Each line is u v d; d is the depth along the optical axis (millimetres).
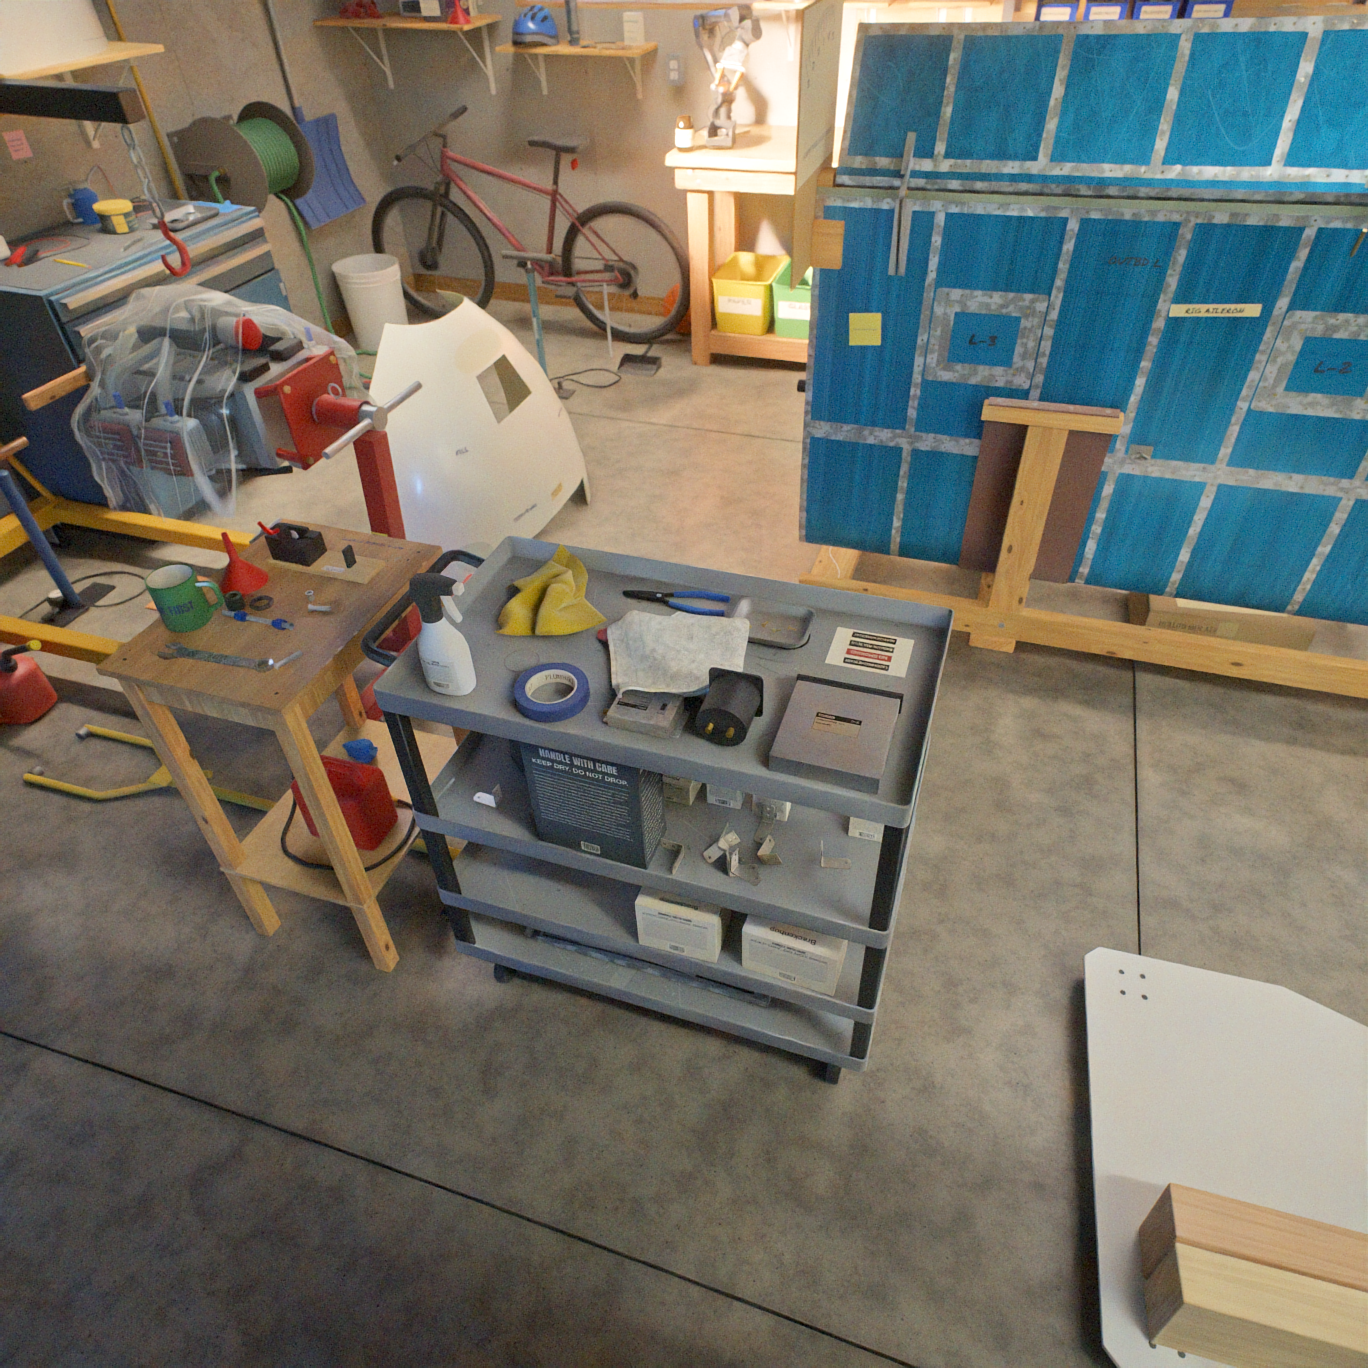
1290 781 2468
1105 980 1963
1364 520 2257
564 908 1823
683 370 4560
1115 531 2463
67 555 3448
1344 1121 1746
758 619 1646
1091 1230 1691
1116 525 2451
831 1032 1794
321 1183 1785
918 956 2105
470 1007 2043
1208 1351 1466
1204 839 2333
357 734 2347
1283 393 2143
